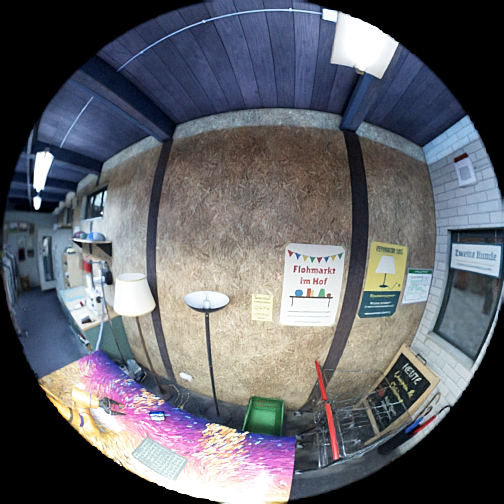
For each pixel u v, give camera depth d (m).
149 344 1.302
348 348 0.938
